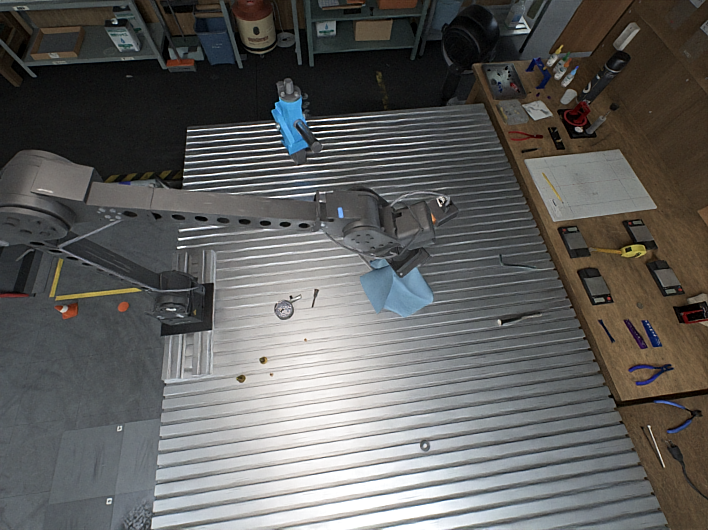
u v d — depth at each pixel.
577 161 1.223
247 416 0.785
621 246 1.085
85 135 2.265
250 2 2.272
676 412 0.911
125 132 2.285
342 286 0.931
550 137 1.285
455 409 0.801
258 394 0.806
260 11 2.339
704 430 0.893
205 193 0.389
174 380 0.815
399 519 0.707
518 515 0.715
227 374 0.825
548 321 0.912
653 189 1.188
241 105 2.420
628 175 1.200
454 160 1.146
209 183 1.084
